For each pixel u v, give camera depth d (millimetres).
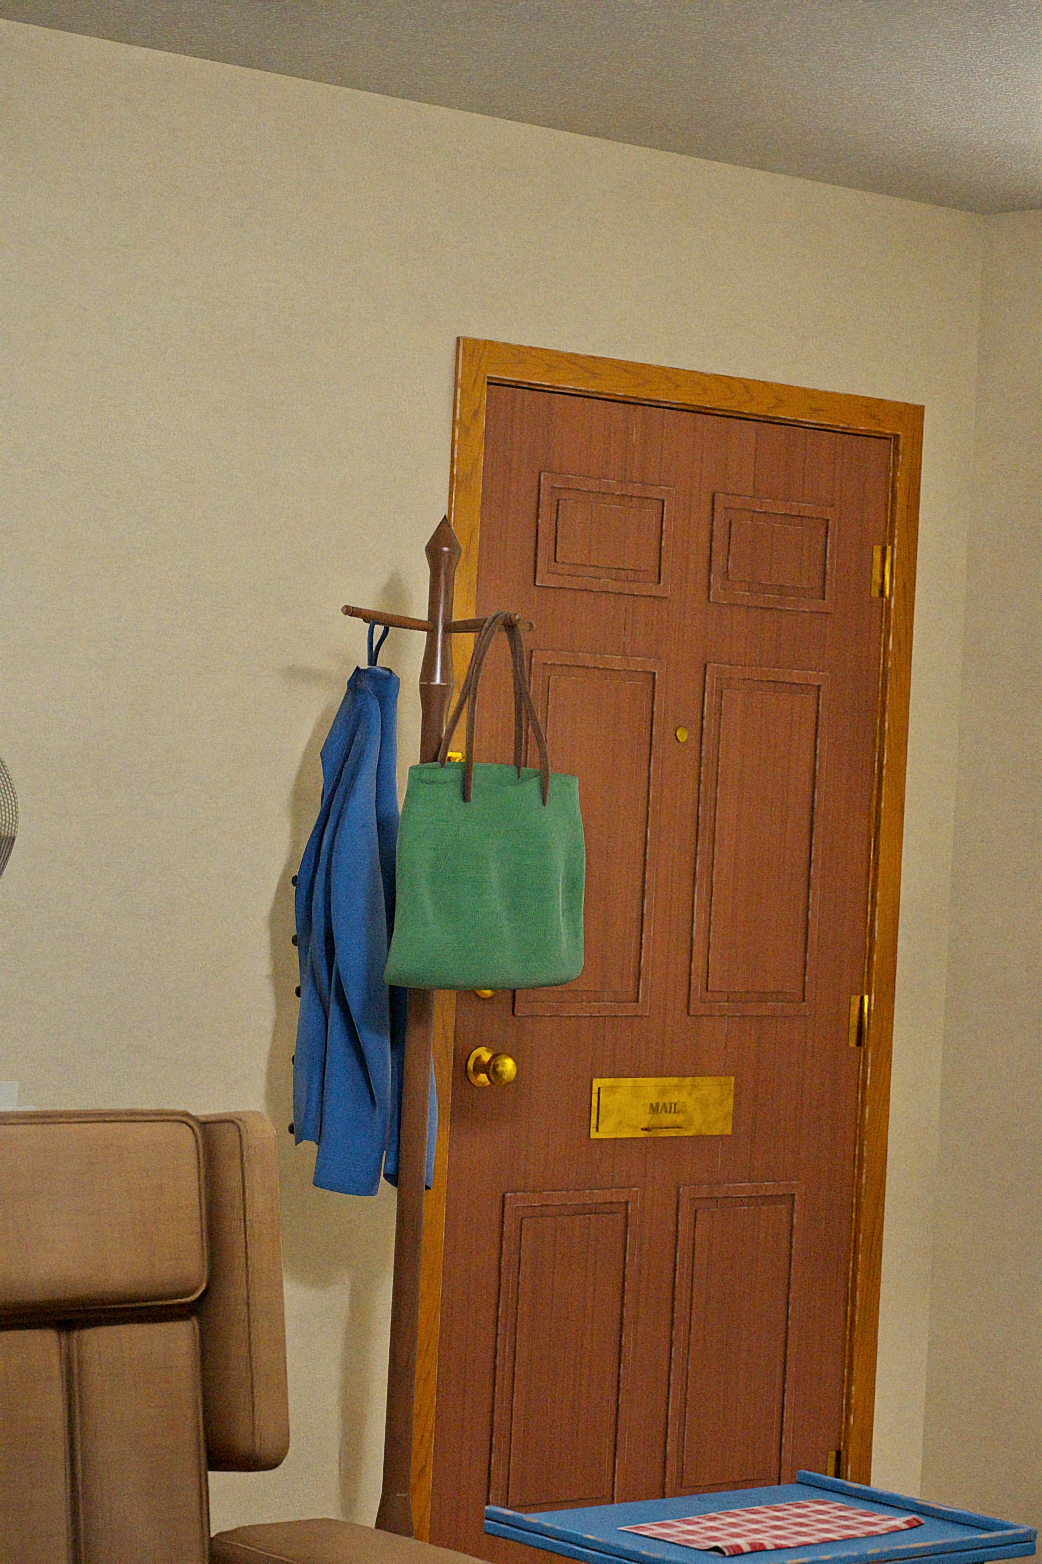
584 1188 6075
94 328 5411
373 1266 5796
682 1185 6215
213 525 5557
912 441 6486
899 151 6004
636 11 5026
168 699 5515
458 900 5146
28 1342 3696
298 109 5634
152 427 5482
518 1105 5979
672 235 6130
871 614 6459
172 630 5516
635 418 6095
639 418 6100
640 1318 6163
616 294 6055
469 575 5858
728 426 6228
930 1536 4067
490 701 5916
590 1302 6086
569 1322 6058
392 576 5777
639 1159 6151
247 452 5593
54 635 5384
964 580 6602
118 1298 3751
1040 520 6477
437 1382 5889
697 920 6210
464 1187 5912
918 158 6060
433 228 5808
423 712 5316
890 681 6470
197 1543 3806
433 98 5743
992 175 6187
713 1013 6240
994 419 6567
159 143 5474
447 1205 5891
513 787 5208
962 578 6598
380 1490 5819
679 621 6171
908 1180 6558
